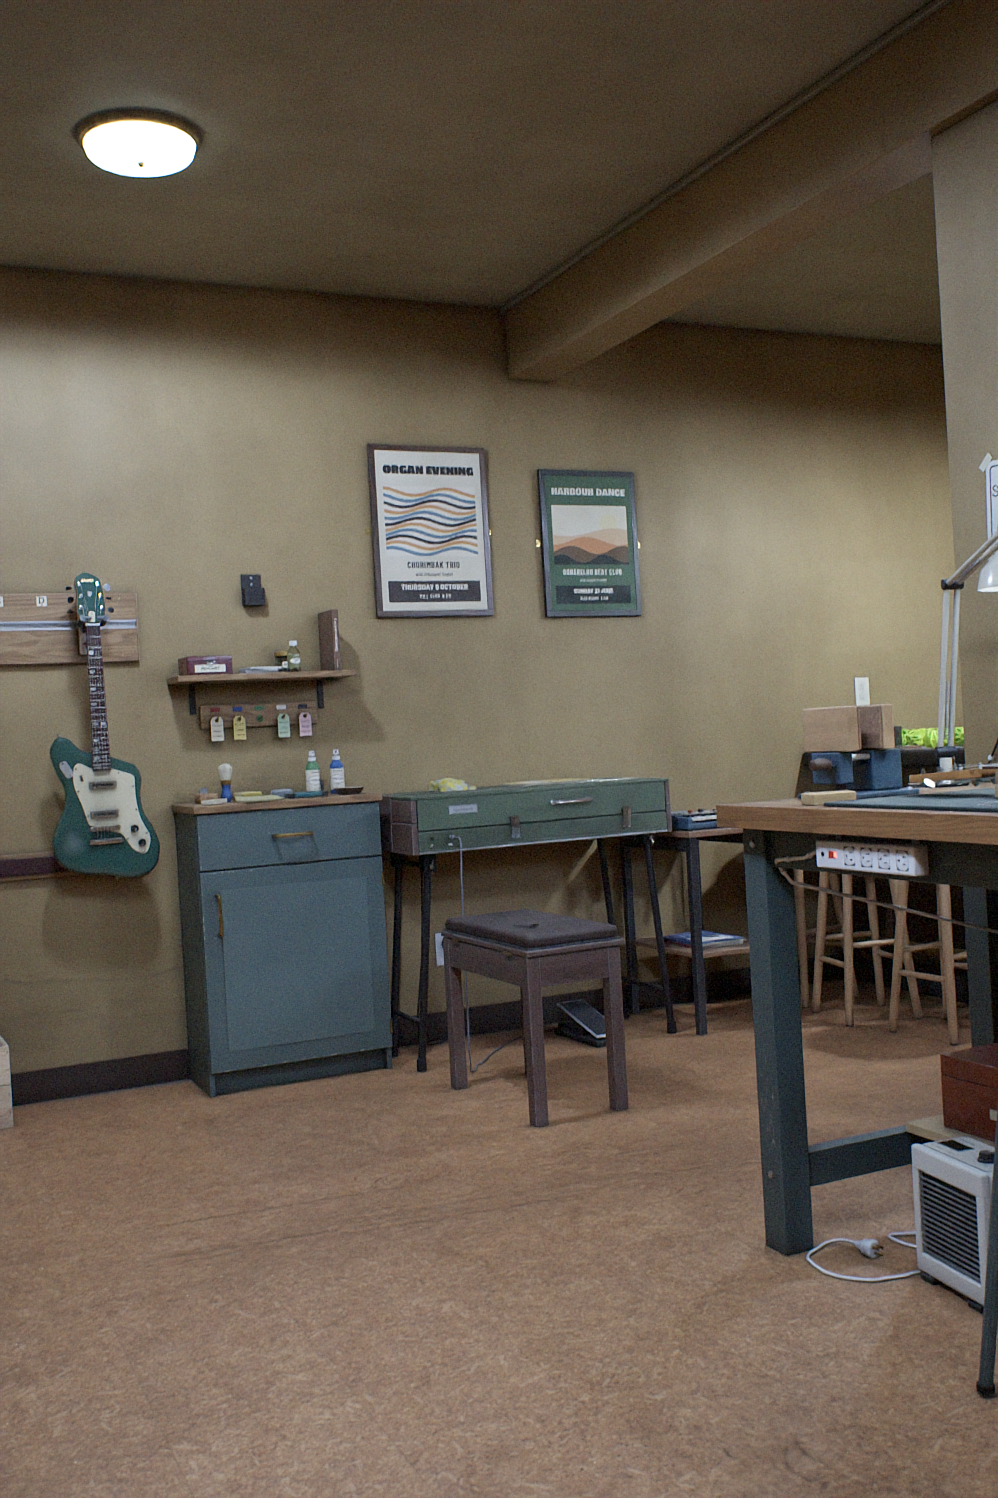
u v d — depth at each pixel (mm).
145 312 4555
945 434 5954
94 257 4343
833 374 5712
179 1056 4553
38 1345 2554
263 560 4704
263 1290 2752
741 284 4976
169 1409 2276
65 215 3994
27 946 4367
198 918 4324
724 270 4005
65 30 2980
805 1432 2088
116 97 3296
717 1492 1939
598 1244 2897
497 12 3006
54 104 3314
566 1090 4150
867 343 5788
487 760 5035
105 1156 3736
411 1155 3590
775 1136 2784
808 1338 2404
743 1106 3871
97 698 4307
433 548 4945
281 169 3760
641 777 5300
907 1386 2213
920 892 5257
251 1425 2207
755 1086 4075
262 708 4675
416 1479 2018
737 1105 3884
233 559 4662
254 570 4691
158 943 4536
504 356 5093
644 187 4029
